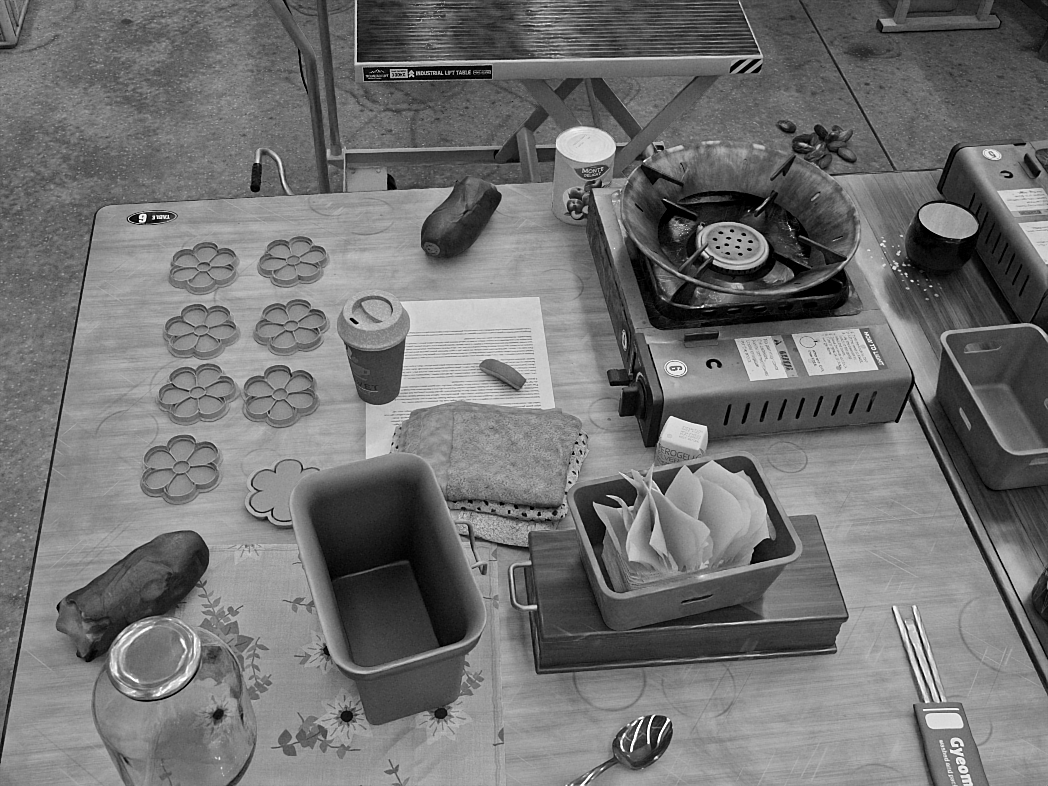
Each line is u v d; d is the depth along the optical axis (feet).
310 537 3.341
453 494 3.800
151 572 3.538
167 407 4.199
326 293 4.651
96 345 4.410
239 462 4.061
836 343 4.140
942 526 3.993
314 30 10.594
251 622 3.634
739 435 4.173
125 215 4.924
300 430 4.169
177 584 3.574
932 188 5.374
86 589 3.489
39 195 8.878
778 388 4.004
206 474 4.007
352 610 3.662
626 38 6.784
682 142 9.658
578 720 3.460
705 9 7.039
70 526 3.854
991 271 4.913
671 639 3.501
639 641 3.491
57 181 8.999
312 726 3.410
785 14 11.107
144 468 4.020
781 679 3.577
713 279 4.385
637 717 3.474
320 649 3.580
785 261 4.346
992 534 4.060
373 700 3.253
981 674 3.615
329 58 7.991
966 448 4.281
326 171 7.117
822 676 3.589
